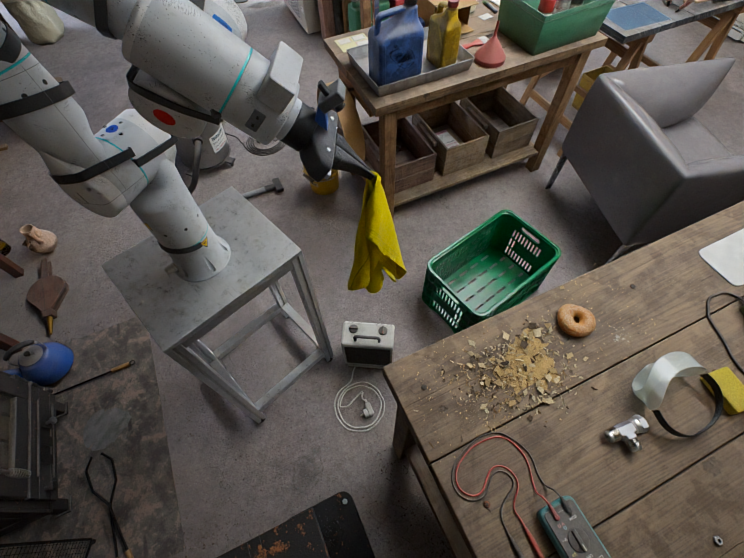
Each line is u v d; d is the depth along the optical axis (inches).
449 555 56.39
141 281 41.42
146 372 71.62
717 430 32.32
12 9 123.89
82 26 140.52
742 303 38.45
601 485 30.37
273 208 92.46
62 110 24.78
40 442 56.98
